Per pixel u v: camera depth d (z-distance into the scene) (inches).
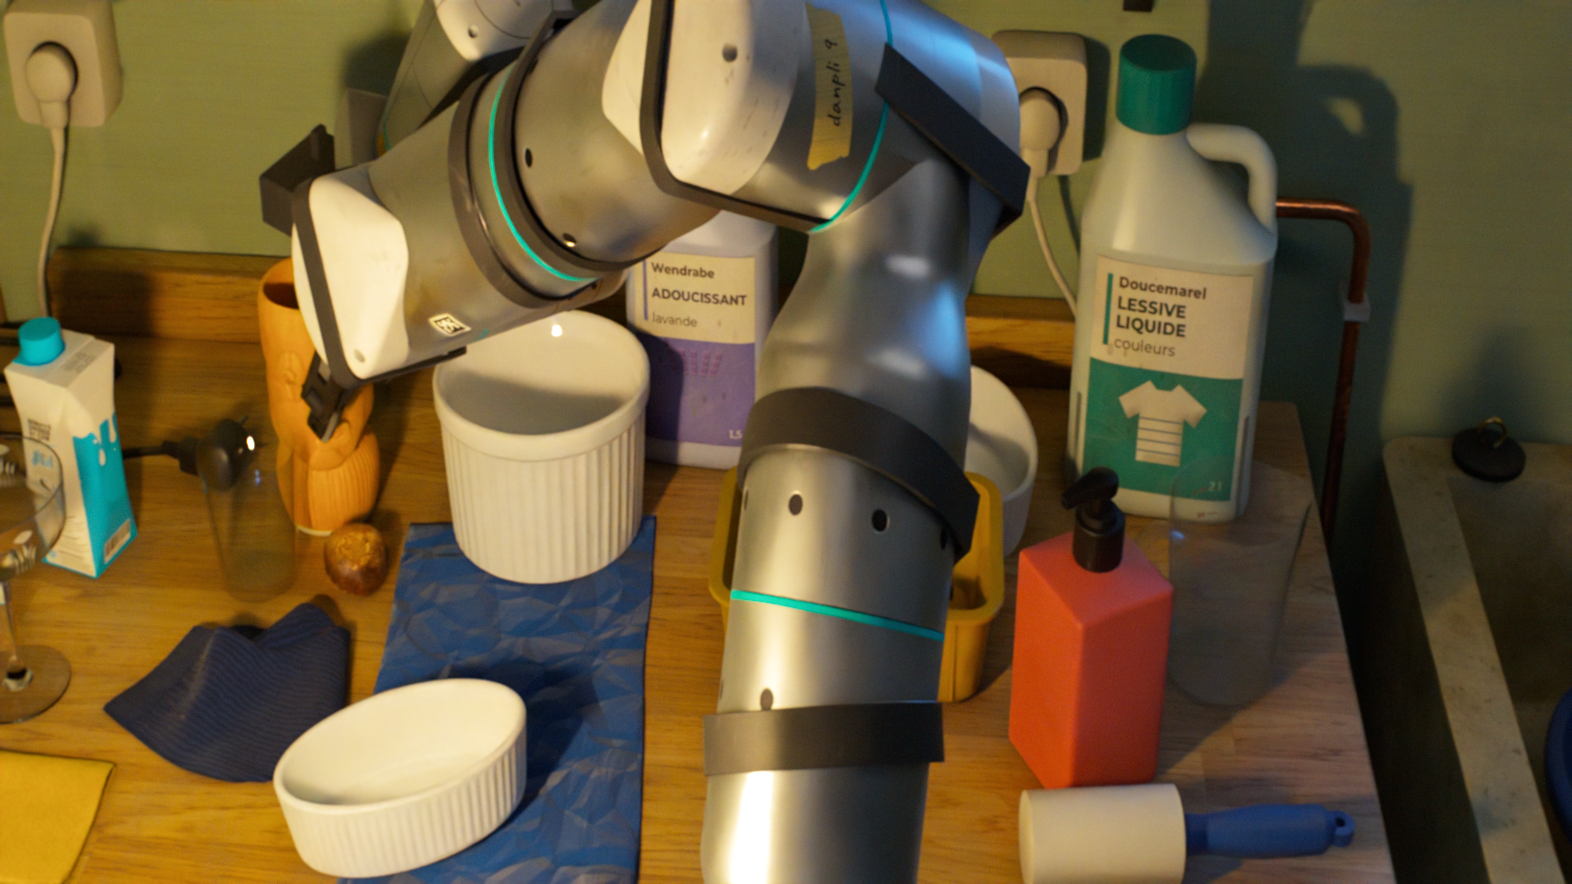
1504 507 69.96
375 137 55.66
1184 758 56.90
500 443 59.98
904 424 36.67
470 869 53.63
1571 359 70.08
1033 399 69.90
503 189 42.89
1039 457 67.40
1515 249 68.65
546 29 42.97
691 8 36.83
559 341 65.61
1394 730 68.04
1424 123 67.10
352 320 48.25
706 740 37.14
